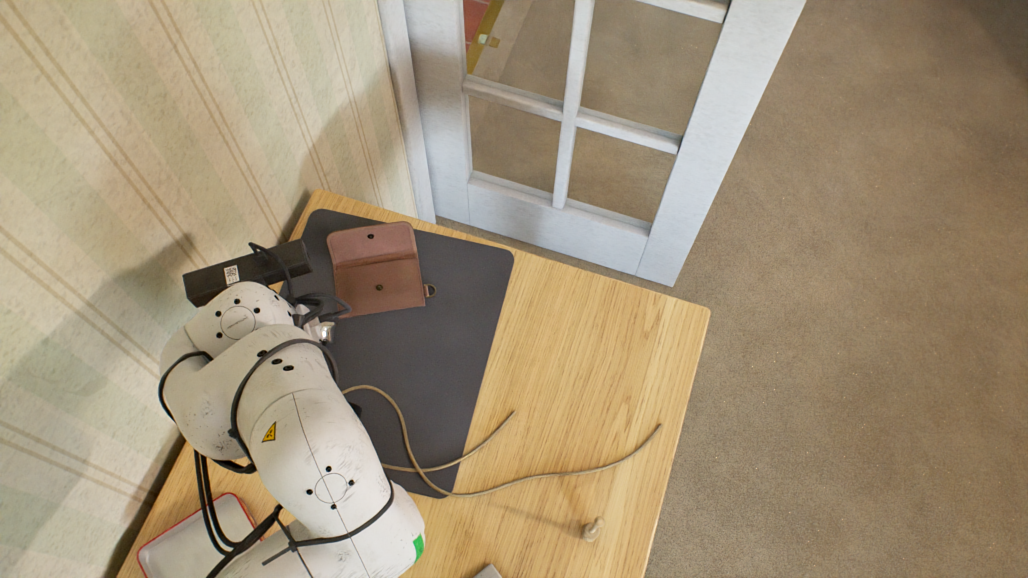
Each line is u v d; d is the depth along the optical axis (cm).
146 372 96.5
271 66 103.3
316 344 67.4
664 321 115.6
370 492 58.0
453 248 119.2
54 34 67.0
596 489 105.9
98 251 80.9
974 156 218.2
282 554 58.4
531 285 117.4
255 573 59.0
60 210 73.9
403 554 61.2
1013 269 204.8
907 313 199.2
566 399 110.6
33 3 64.0
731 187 212.5
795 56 230.5
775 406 188.8
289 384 60.8
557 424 109.2
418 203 186.4
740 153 216.9
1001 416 189.3
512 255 119.0
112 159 78.7
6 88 63.9
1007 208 211.9
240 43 94.6
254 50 98.1
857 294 200.9
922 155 218.0
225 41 91.5
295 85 111.3
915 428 187.6
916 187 213.9
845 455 184.6
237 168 102.7
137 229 86.1
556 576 101.4
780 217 209.2
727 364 192.7
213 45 89.4
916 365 193.8
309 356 65.9
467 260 118.5
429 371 111.5
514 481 105.6
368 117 141.8
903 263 204.7
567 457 107.4
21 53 64.3
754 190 212.3
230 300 73.2
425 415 109.0
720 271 202.6
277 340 66.5
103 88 74.5
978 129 221.8
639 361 113.1
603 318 115.6
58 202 73.3
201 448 65.5
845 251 205.7
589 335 114.5
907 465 184.1
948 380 192.5
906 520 179.1
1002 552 176.9
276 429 57.0
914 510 180.1
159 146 85.4
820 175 214.7
